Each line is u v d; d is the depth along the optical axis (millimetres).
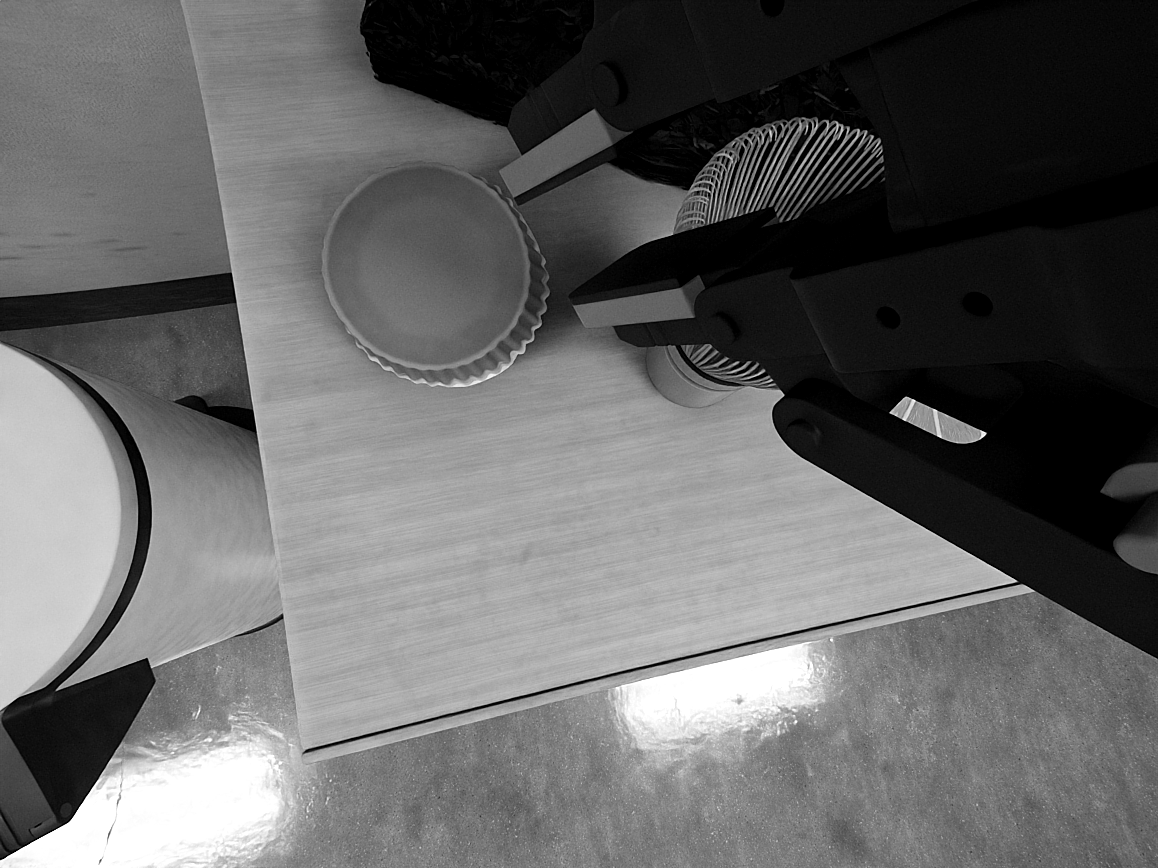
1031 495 79
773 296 87
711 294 95
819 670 1143
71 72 613
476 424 237
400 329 190
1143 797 1175
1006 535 82
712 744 1108
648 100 83
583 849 1065
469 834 1050
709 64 67
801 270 77
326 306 237
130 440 548
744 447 247
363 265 187
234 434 827
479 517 233
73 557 494
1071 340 56
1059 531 76
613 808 1078
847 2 54
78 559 494
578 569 234
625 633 233
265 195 239
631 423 243
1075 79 52
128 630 559
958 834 1133
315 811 1031
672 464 243
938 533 91
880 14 53
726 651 236
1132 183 50
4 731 487
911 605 247
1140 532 70
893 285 66
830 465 99
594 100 90
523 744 1076
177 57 607
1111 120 52
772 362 103
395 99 249
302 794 1032
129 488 522
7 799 492
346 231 186
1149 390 61
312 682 220
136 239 884
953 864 1126
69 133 682
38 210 795
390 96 249
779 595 241
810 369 97
